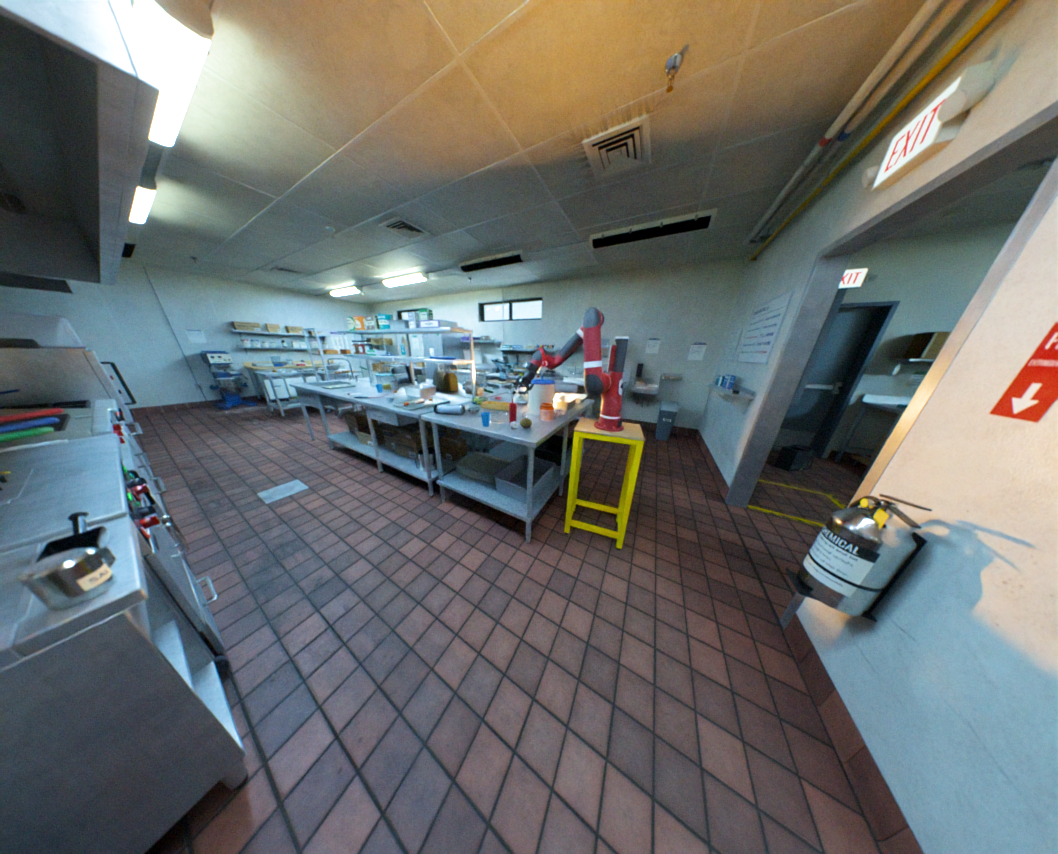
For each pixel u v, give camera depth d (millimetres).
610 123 1381
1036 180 1726
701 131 1415
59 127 1212
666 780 789
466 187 1962
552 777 789
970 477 668
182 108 1262
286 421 4342
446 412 1893
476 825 706
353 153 1646
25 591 496
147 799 576
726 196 1982
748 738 881
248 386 5634
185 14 907
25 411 1523
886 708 750
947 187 917
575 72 1133
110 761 520
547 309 4763
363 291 5785
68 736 472
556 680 1022
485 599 1345
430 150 1603
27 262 2123
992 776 536
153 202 2292
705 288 3484
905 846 644
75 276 2303
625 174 1773
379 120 1396
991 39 837
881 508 766
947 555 682
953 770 593
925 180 972
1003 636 559
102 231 1244
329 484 2414
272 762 803
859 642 866
